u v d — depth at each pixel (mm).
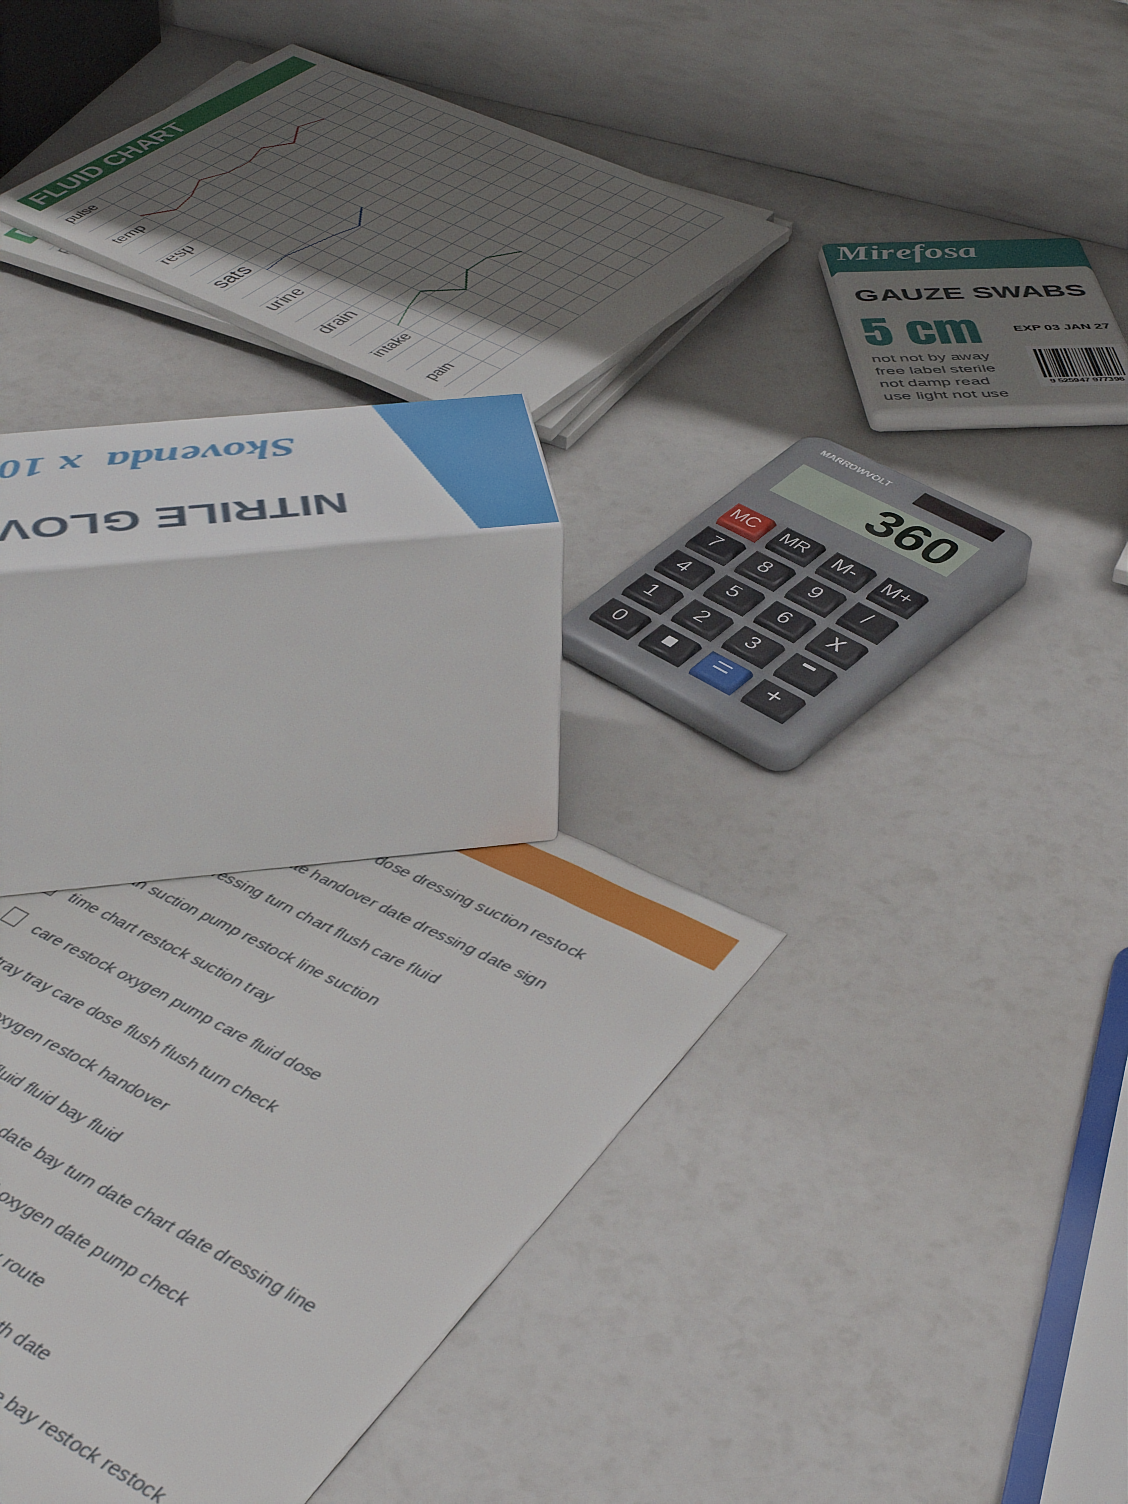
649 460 974
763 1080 740
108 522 732
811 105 1126
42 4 1124
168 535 728
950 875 806
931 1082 741
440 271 1041
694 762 844
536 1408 655
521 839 809
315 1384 659
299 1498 633
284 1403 654
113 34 1187
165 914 786
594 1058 744
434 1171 712
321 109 1144
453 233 1064
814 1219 702
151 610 730
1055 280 1060
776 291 1069
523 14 1161
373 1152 717
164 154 1110
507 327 1010
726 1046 750
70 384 1006
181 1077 736
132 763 764
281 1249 690
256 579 729
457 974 768
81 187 1087
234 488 746
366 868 803
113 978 765
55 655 734
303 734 768
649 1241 696
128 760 763
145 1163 712
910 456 980
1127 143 1074
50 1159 713
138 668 742
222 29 1236
